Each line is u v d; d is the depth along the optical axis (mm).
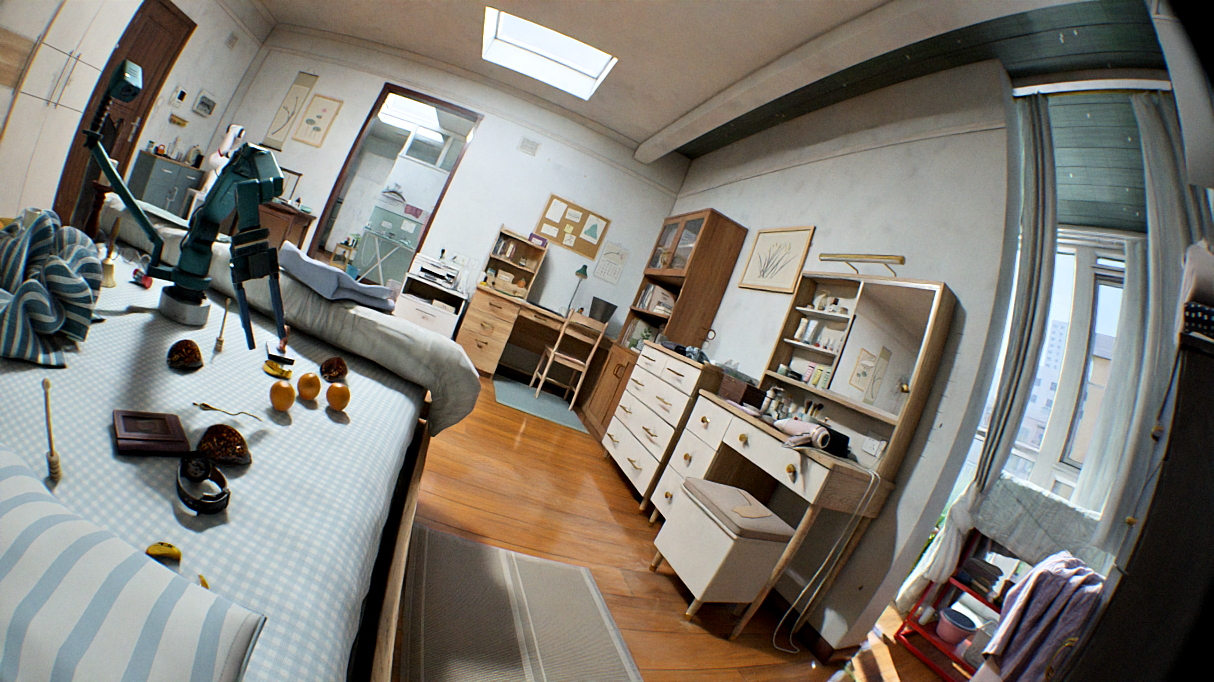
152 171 2378
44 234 274
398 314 3932
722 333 3055
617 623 1291
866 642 1454
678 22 2247
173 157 2898
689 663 1155
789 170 2868
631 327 3865
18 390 167
